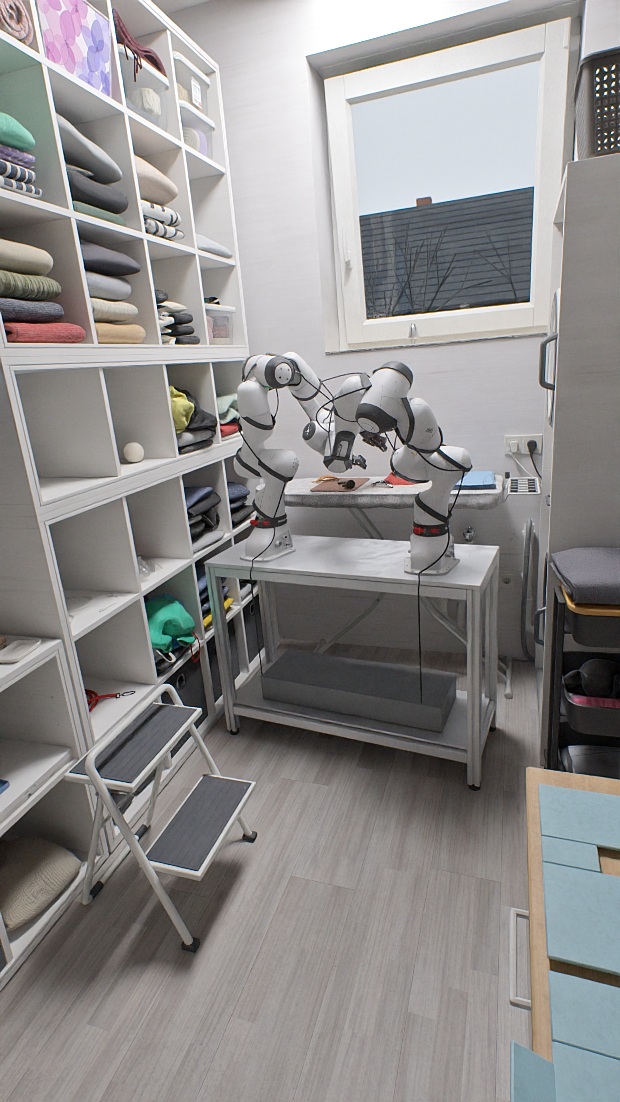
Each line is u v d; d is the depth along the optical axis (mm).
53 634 1637
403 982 1405
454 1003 1353
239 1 2347
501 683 2609
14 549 1585
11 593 1639
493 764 2106
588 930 537
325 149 2595
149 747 1578
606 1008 475
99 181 1856
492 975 1405
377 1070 1240
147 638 2011
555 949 523
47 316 1585
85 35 1685
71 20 1631
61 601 1615
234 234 2538
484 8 2120
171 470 2113
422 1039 1288
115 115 1851
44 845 1741
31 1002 1433
